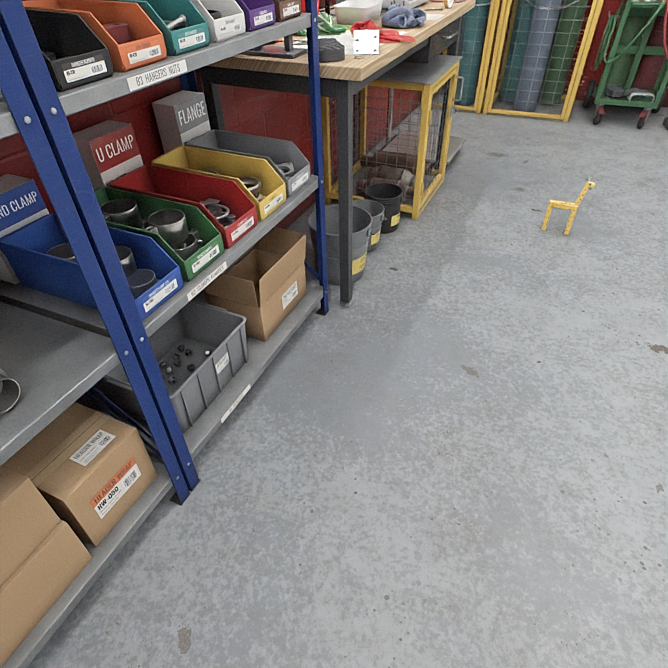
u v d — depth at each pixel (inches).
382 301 81.20
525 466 56.49
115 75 33.26
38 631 40.17
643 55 143.57
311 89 58.27
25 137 28.01
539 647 42.77
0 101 29.68
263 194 59.94
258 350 65.40
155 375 43.69
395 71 92.36
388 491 54.28
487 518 51.72
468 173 120.69
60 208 31.05
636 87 147.68
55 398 35.19
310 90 58.39
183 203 49.31
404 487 54.63
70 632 44.35
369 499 53.57
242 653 42.74
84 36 32.16
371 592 46.28
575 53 156.67
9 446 32.38
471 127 146.36
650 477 55.24
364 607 45.31
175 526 51.65
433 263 89.83
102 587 47.18
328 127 98.99
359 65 56.61
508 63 155.78
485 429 60.60
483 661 42.02
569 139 136.74
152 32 35.96
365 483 55.09
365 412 62.98
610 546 49.36
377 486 54.78
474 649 42.68
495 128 145.19
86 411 47.42
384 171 108.44
